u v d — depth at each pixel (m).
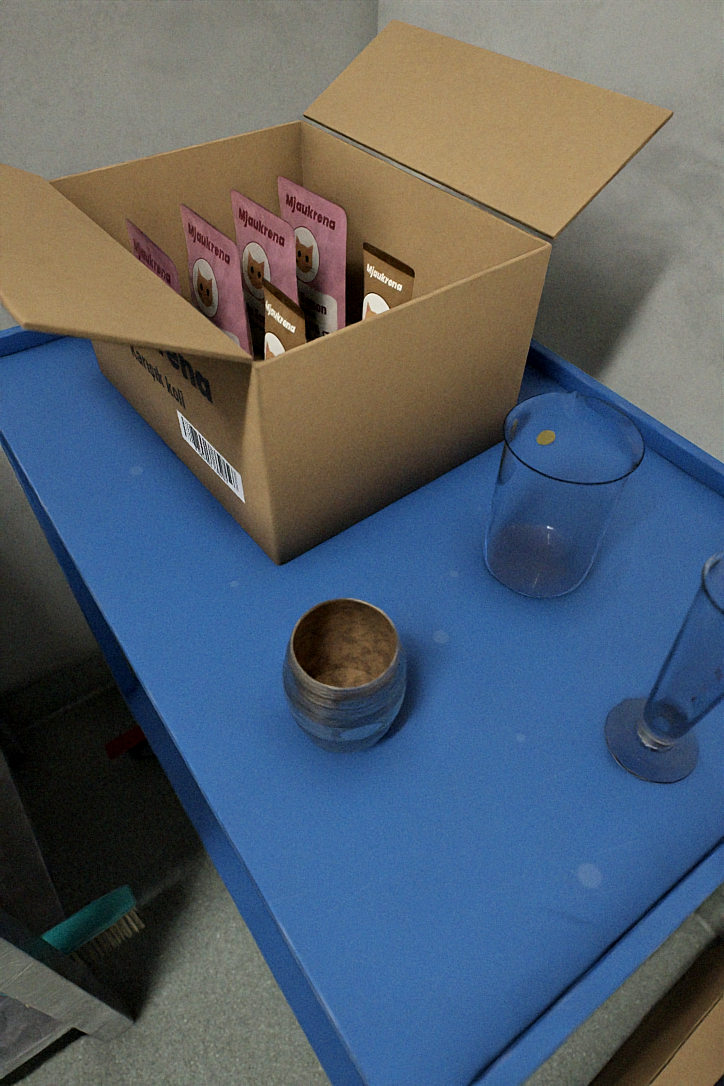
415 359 0.454
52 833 1.146
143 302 0.369
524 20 0.680
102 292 0.354
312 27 0.801
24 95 0.682
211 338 0.367
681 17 0.563
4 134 0.692
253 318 0.641
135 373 0.560
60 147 0.728
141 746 1.186
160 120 0.768
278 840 0.375
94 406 0.618
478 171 0.518
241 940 1.048
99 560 0.501
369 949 0.341
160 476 0.560
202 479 0.547
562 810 0.388
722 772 0.405
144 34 0.709
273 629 0.465
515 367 0.537
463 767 0.404
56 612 1.139
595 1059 0.961
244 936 1.052
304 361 0.392
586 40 0.637
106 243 0.438
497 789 0.396
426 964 0.337
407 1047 0.316
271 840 0.374
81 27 0.675
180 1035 0.969
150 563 0.500
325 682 0.434
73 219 0.453
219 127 0.810
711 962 0.933
